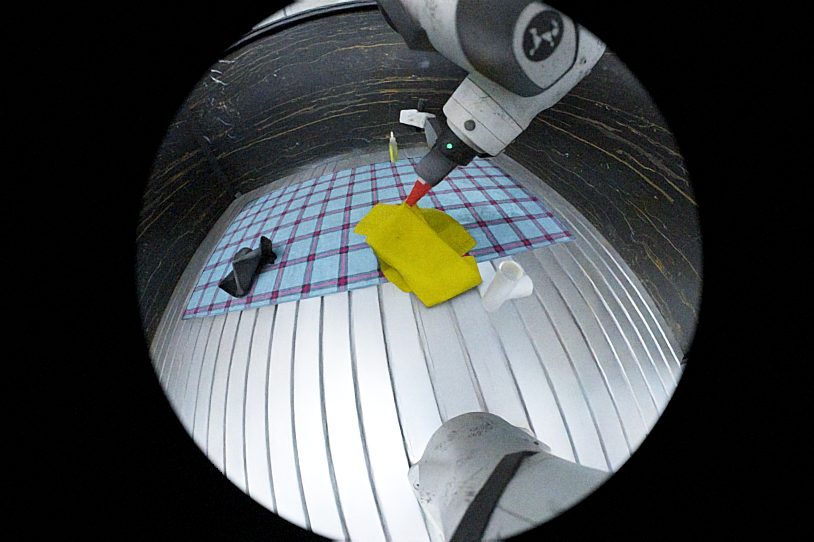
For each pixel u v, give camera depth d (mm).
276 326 282
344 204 523
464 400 212
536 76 69
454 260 325
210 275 365
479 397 221
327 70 464
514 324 278
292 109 540
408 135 800
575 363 219
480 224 439
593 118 311
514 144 718
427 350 273
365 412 203
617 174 311
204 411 148
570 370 214
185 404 140
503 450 88
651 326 219
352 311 318
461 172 637
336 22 314
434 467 119
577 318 269
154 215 248
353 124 690
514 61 58
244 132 514
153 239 249
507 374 229
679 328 172
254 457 128
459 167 668
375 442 176
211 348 233
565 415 172
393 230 294
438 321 291
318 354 256
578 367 214
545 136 527
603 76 210
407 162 714
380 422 195
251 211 579
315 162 776
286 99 495
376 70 520
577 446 135
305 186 649
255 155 620
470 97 127
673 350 165
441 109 719
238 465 110
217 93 320
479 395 223
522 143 665
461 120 145
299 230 459
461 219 452
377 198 531
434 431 187
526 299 306
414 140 828
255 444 143
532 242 397
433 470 115
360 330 284
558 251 378
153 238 249
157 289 255
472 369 249
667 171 168
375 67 509
